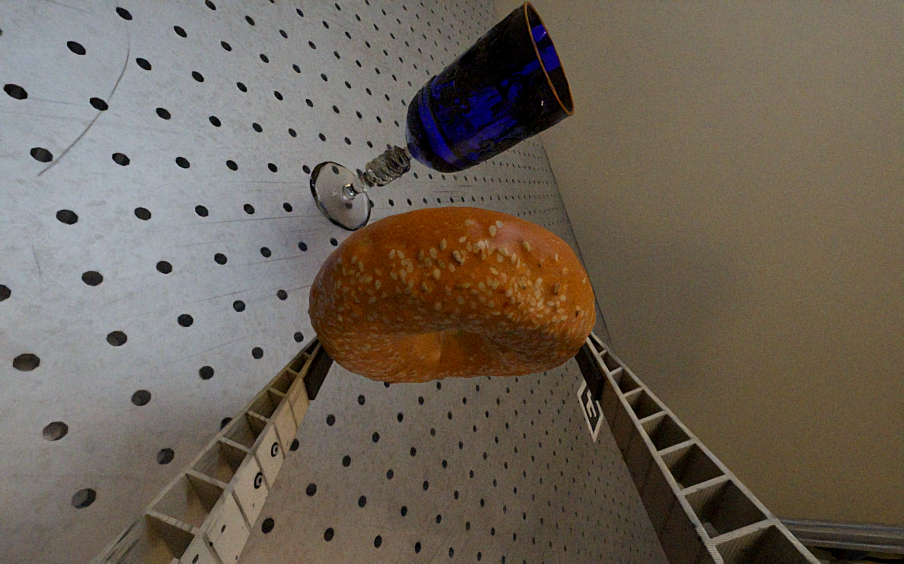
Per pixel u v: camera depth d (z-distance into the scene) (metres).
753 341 0.642
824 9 0.515
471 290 0.083
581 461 0.482
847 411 0.599
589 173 0.715
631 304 0.729
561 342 0.104
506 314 0.087
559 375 0.499
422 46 0.433
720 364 0.675
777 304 0.614
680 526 0.074
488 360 0.130
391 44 0.378
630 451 0.096
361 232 0.093
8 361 0.124
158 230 0.169
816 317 0.592
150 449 0.147
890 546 0.588
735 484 0.078
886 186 0.522
